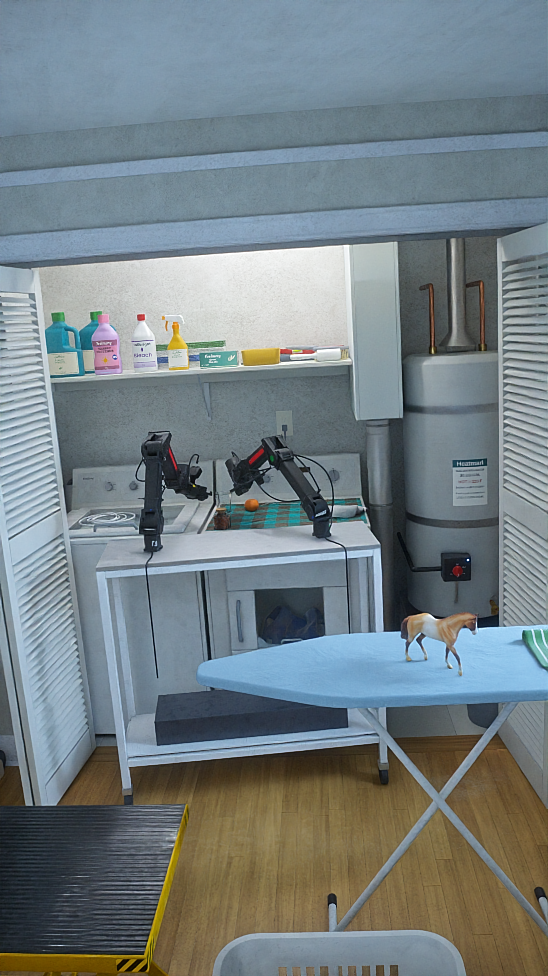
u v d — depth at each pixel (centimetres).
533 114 254.6
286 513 332.1
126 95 228.6
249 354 333.7
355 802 276.8
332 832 261.0
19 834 169.9
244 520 324.7
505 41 200.9
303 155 259.4
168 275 366.1
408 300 363.2
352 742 281.8
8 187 267.8
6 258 271.8
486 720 319.0
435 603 340.9
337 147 257.4
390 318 316.8
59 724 291.9
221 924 222.6
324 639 207.1
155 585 314.4
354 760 303.8
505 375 277.8
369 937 180.9
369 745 313.9
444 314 363.8
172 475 296.9
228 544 278.2
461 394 316.3
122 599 316.4
